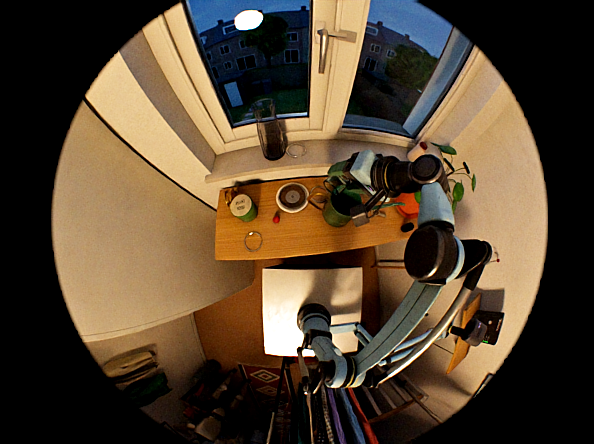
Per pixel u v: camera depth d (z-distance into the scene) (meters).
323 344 0.260
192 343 0.925
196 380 0.547
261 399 0.780
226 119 0.347
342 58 0.176
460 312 0.289
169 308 0.292
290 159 0.455
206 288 0.561
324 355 0.203
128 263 0.179
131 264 0.190
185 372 0.540
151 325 0.182
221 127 0.372
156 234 0.319
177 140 0.257
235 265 0.958
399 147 0.486
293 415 0.238
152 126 0.171
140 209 0.250
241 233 0.495
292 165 0.447
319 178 0.555
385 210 0.514
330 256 1.397
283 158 0.457
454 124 0.228
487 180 0.197
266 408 0.696
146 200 0.276
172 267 0.373
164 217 0.366
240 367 0.983
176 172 0.381
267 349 0.499
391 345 0.103
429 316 0.524
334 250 0.475
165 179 0.365
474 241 0.063
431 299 0.085
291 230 0.497
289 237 0.490
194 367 0.709
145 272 0.239
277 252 0.476
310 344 0.317
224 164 0.459
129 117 0.096
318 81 0.262
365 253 1.396
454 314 0.061
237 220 0.509
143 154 0.231
